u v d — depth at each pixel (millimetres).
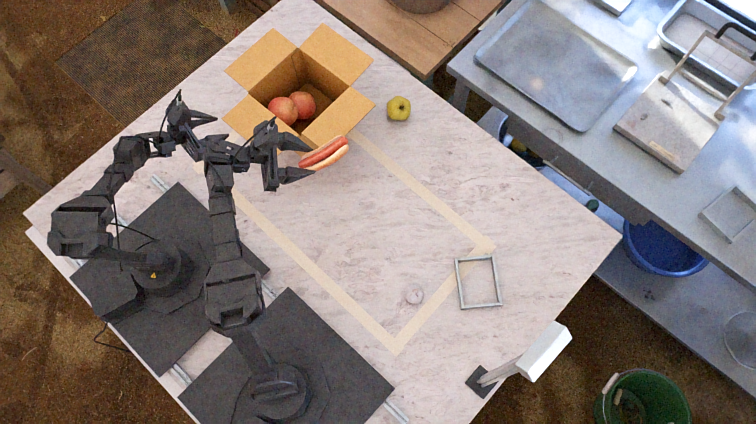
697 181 1478
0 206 2417
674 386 1868
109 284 1380
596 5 1685
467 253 1476
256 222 1516
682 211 1450
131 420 2102
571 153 1515
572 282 1444
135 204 1541
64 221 1015
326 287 1450
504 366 1015
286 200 1538
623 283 2008
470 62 1621
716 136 1524
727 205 1453
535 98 1554
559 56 1622
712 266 2024
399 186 1546
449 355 1385
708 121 1507
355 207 1527
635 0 1689
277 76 1522
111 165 1177
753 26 1593
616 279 2013
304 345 1374
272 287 1453
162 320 1401
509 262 1465
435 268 1463
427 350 1390
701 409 2080
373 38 1772
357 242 1492
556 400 2101
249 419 1265
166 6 2781
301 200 1537
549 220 1504
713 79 1587
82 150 2506
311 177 1561
